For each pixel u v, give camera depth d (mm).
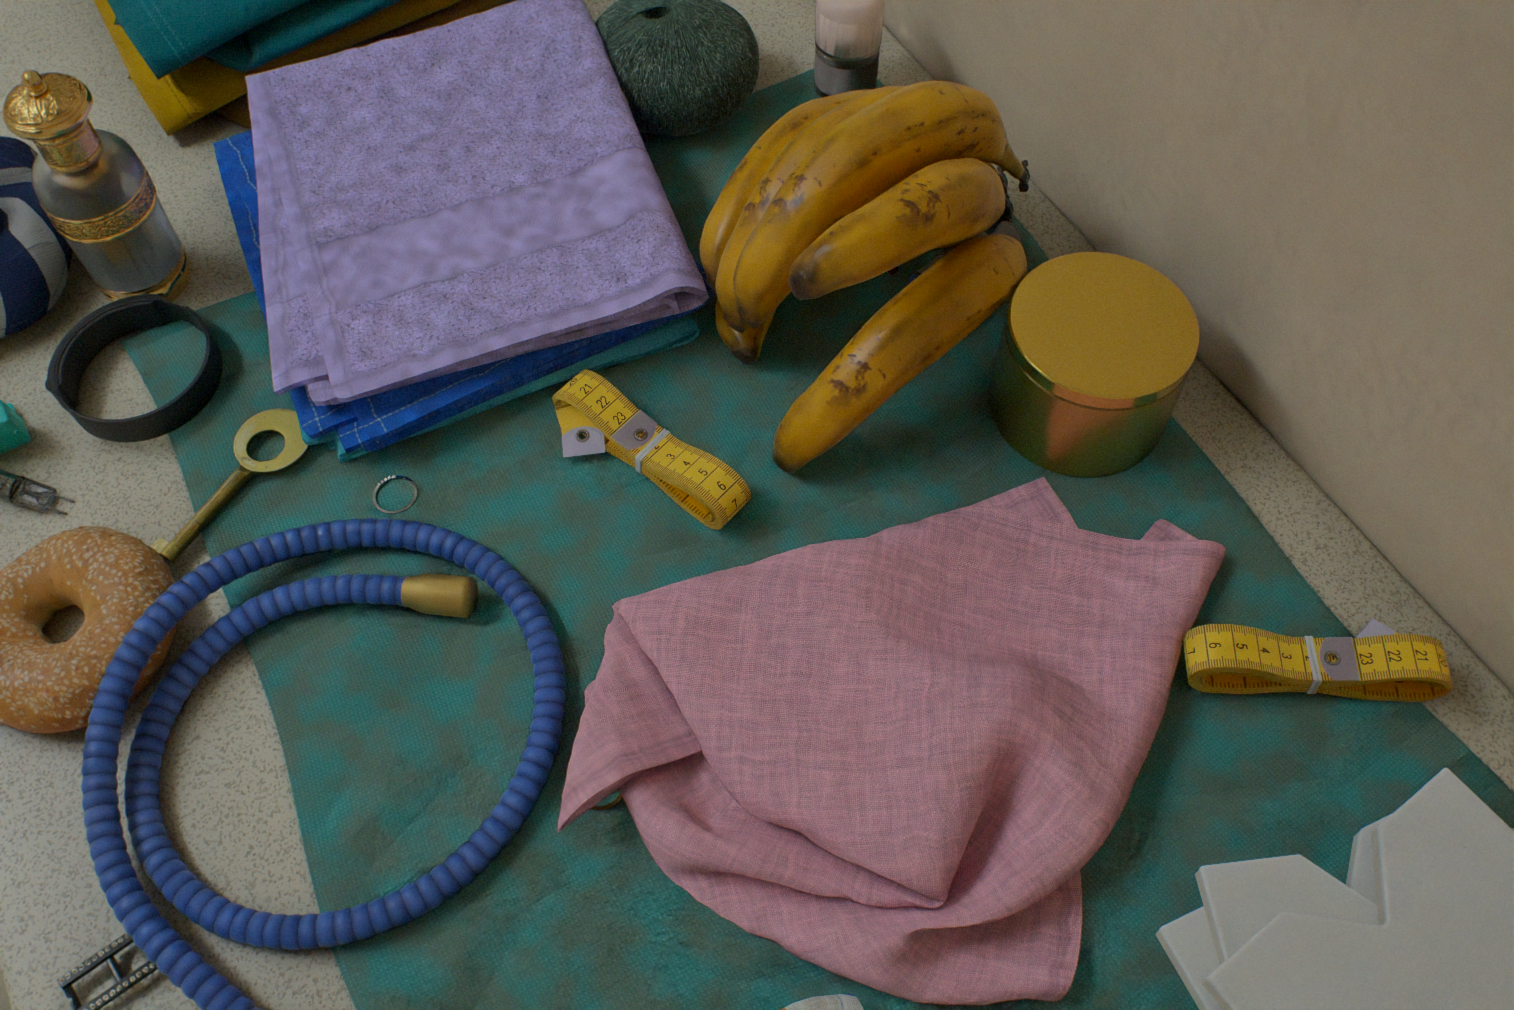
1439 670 505
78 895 493
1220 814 500
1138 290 562
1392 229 481
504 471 588
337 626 548
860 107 570
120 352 630
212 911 476
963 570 551
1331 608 546
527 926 483
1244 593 548
